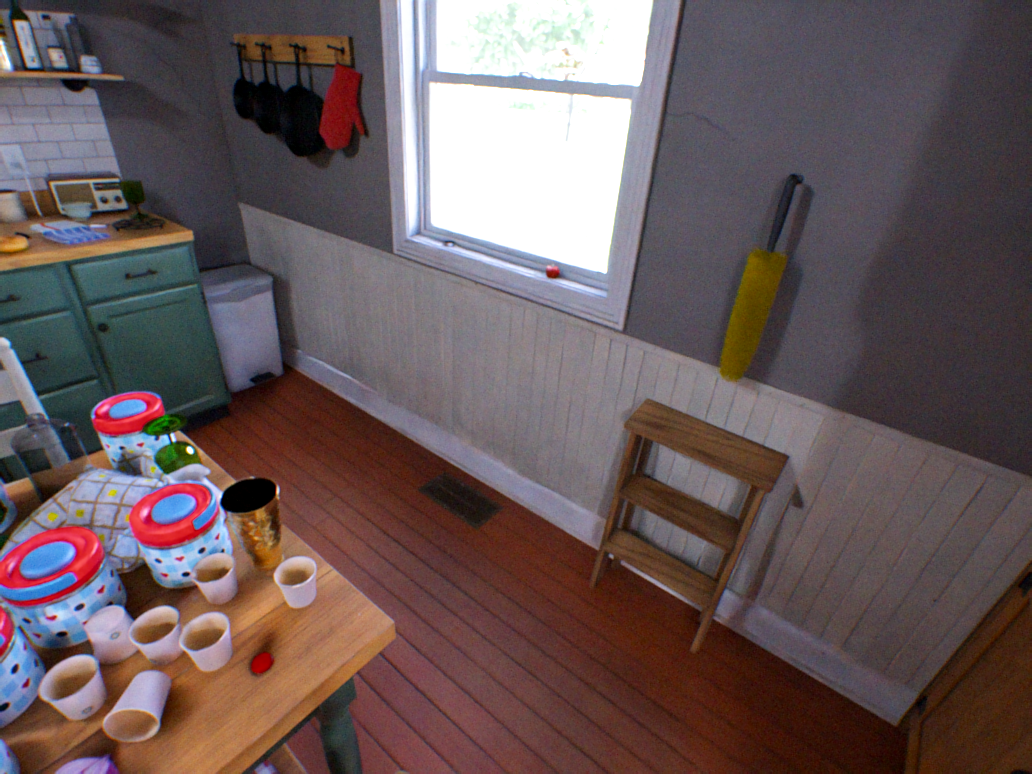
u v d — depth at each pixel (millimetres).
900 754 1410
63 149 2125
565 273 1703
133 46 2180
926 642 1357
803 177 1145
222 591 806
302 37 1940
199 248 2676
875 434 1252
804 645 1579
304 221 2425
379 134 1909
